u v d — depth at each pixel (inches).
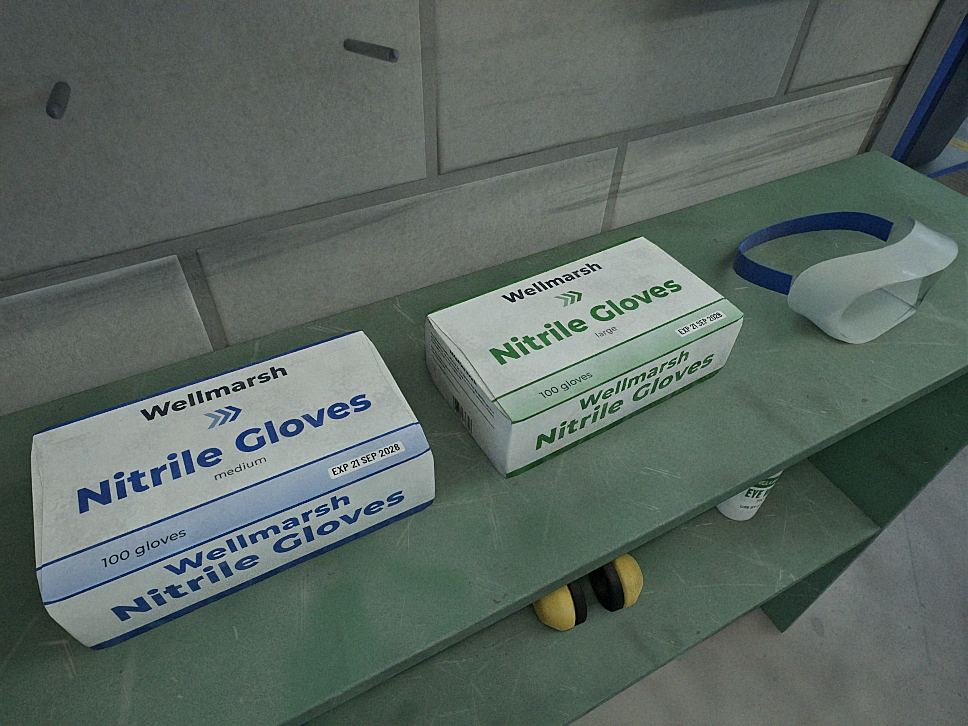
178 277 18.50
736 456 18.23
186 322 19.60
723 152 26.59
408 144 19.25
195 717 13.14
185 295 18.99
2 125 14.07
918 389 20.31
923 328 22.37
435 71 18.20
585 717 45.38
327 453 14.75
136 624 13.91
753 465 18.03
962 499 59.20
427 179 20.49
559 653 32.56
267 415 15.50
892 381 20.51
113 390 19.27
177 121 15.73
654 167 25.15
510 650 32.59
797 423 19.16
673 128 24.34
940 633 50.34
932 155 102.28
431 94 18.61
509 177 22.01
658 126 23.88
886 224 24.03
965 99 94.34
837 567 42.42
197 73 15.25
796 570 36.13
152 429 15.10
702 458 18.15
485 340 17.58
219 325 20.34
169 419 15.32
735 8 21.86
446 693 31.07
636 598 32.76
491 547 16.02
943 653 49.26
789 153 28.89
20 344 17.55
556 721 30.35
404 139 19.07
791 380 20.41
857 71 27.31
